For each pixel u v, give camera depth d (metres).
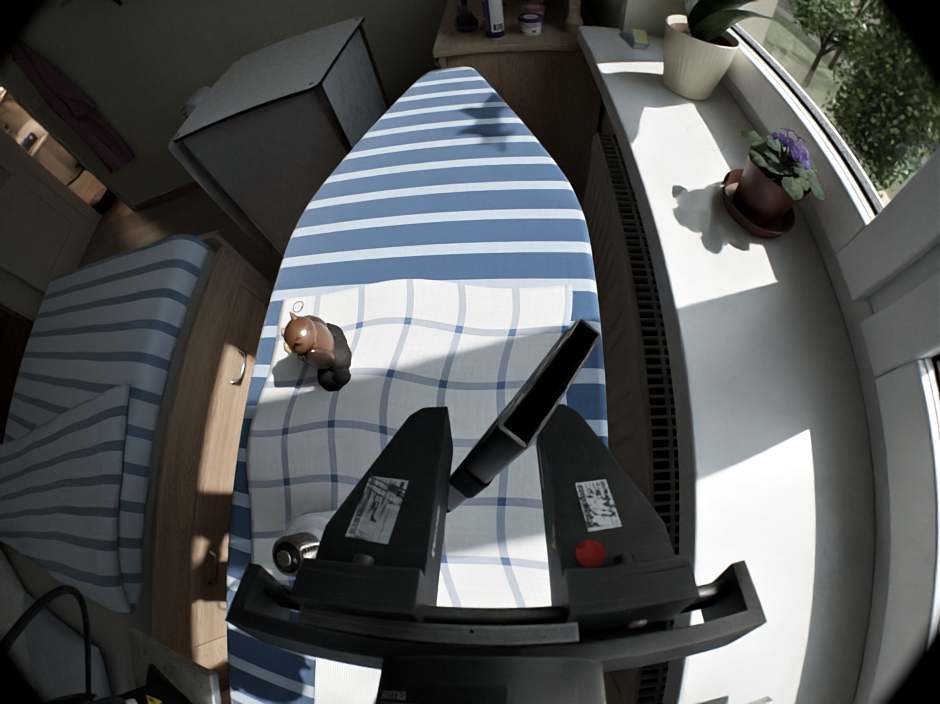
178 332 0.932
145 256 0.982
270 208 0.937
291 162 0.778
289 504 0.294
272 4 0.963
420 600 0.080
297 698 0.224
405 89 1.456
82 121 1.127
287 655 0.242
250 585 0.082
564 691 0.051
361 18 0.707
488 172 0.398
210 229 1.763
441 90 0.482
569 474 0.112
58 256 1.840
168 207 1.980
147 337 0.852
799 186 0.267
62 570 0.571
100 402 0.752
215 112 0.629
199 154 0.708
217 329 1.113
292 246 0.402
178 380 0.940
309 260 0.389
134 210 2.077
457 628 0.075
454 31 0.727
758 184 0.309
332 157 0.774
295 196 0.897
